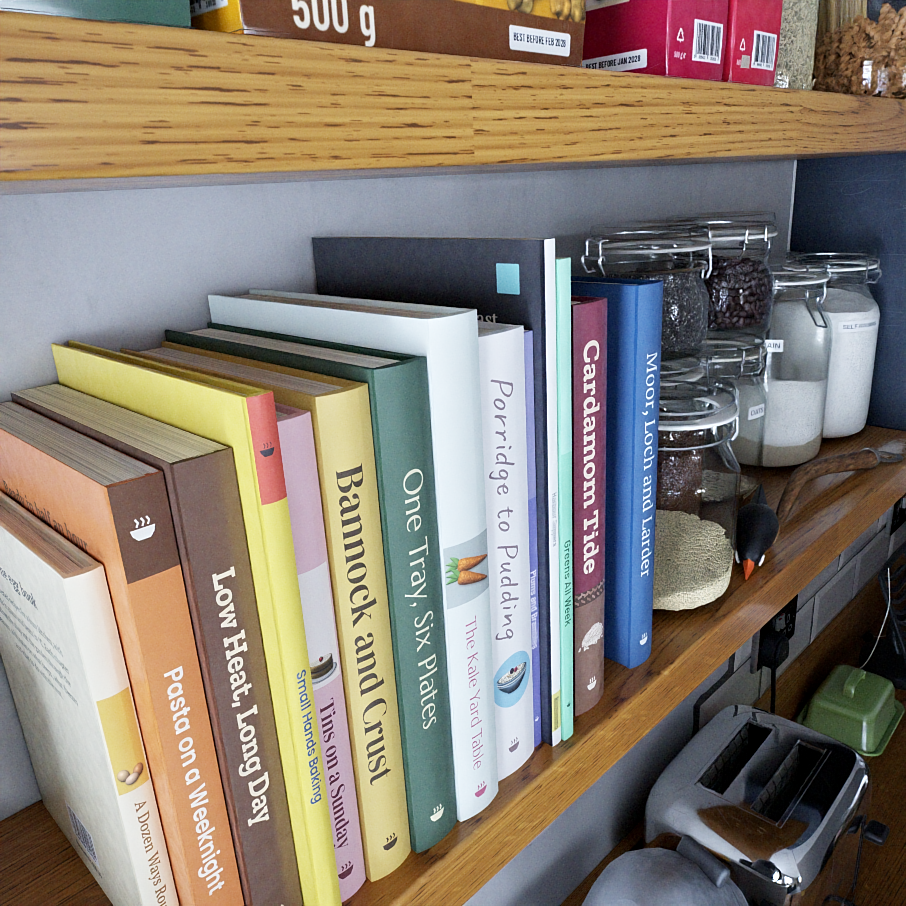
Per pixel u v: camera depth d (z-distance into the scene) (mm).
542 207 657
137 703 306
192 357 407
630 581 513
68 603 283
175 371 324
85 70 206
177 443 294
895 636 1446
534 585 432
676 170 792
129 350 420
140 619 282
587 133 359
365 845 375
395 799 378
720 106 437
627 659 533
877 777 1214
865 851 1085
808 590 1312
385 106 276
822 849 834
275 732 327
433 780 389
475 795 414
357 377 323
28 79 197
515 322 396
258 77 241
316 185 498
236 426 280
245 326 435
